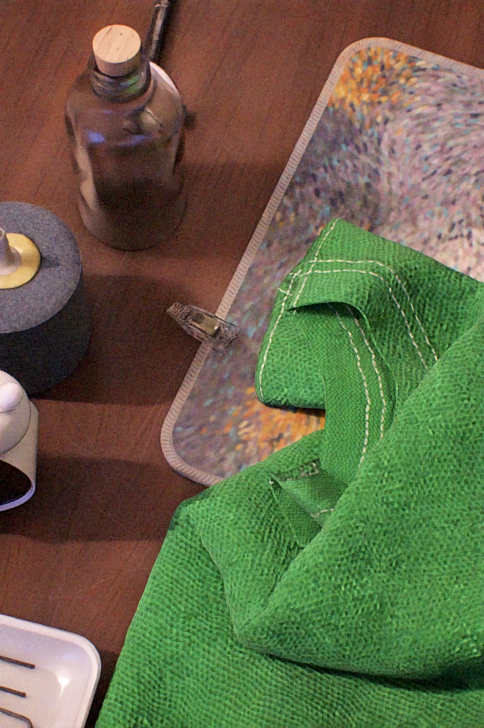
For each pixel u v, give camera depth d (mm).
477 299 711
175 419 707
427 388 677
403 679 664
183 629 664
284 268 733
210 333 715
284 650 651
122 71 660
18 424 636
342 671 664
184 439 704
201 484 698
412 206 744
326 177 750
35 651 666
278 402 703
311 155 755
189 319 718
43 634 661
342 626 647
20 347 682
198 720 655
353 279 702
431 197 746
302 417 707
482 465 667
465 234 739
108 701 653
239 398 711
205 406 710
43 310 673
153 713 654
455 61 773
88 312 715
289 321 716
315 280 709
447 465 665
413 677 651
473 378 678
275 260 735
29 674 665
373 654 648
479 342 686
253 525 669
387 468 662
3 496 681
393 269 705
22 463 654
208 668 660
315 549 652
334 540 651
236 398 711
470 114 762
